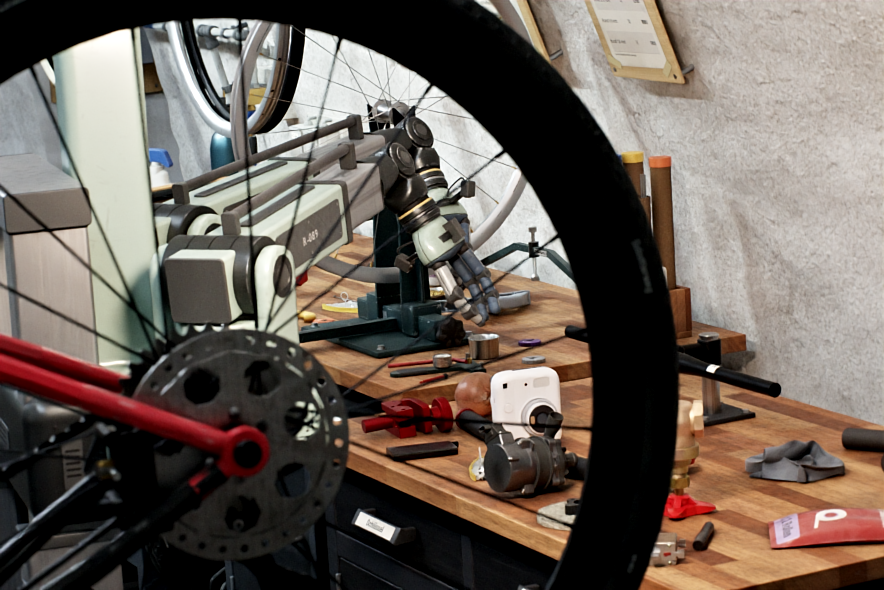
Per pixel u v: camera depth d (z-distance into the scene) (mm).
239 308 3352
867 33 4216
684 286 5044
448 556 3897
